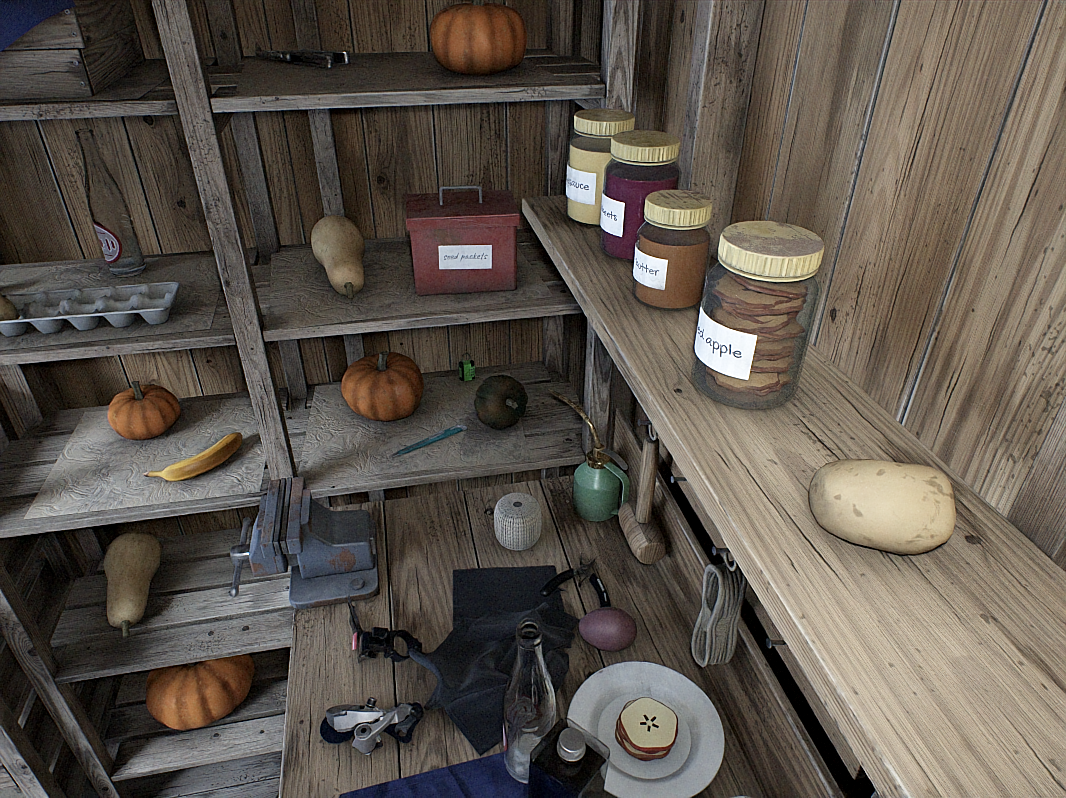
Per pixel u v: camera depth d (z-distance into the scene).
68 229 1.378
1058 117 0.464
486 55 1.016
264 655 1.840
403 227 1.508
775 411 0.559
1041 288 0.490
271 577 1.612
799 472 0.496
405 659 0.965
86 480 1.295
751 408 0.562
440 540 1.179
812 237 0.523
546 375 1.605
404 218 1.499
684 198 0.677
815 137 0.721
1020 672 0.363
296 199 1.434
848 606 0.398
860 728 0.339
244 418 1.460
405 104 0.966
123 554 1.524
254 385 1.140
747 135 0.851
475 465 1.335
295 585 1.078
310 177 1.417
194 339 1.081
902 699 0.350
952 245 0.562
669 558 1.053
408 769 0.858
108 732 1.662
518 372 1.616
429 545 1.169
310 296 1.201
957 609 0.397
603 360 1.250
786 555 0.430
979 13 0.514
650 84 1.125
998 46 0.502
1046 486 0.430
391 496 1.884
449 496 1.270
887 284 0.641
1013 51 0.491
